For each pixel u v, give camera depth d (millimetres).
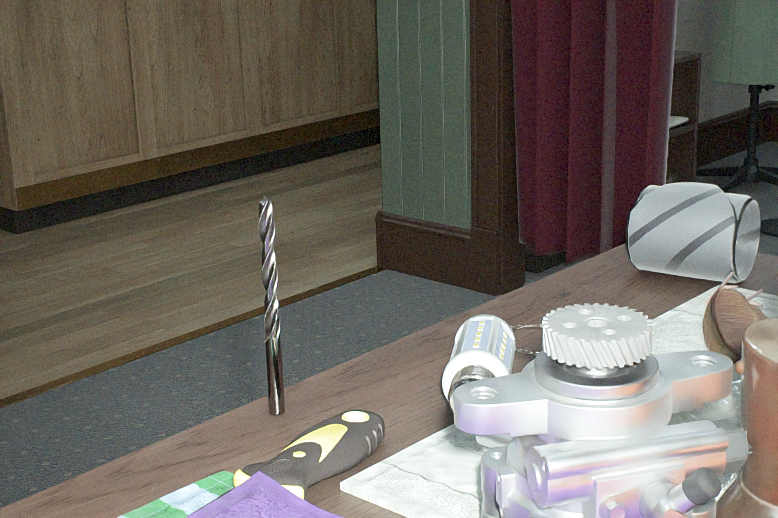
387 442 652
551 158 3258
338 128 5326
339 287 3618
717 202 863
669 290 876
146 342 3225
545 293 878
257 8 4881
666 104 3077
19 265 3922
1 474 2516
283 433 666
